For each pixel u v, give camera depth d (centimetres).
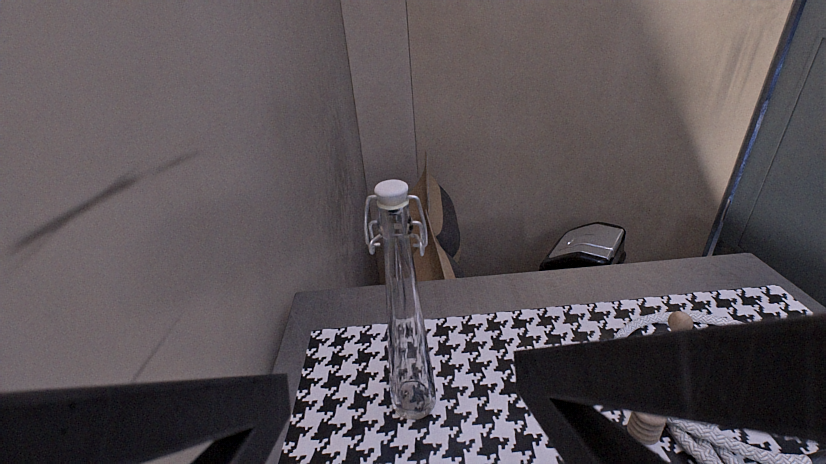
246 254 36.3
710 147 151.6
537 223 165.7
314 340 39.1
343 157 101.9
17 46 15.9
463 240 168.6
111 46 21.2
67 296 17.2
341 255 86.2
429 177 127.6
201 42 31.3
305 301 44.3
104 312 19.1
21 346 15.0
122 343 20.1
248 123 39.6
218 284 30.6
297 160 56.9
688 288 41.2
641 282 42.6
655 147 150.8
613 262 123.1
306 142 63.3
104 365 18.9
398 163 150.2
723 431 28.5
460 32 128.5
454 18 126.4
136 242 21.8
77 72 18.8
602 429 7.2
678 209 164.9
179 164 26.7
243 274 35.3
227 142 34.4
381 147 146.8
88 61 19.5
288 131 53.6
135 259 21.6
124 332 20.3
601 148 150.2
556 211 163.2
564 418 7.5
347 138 112.8
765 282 41.1
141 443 5.2
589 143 149.0
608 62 134.8
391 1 123.4
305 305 43.7
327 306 43.3
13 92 15.6
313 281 59.9
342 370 35.8
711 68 137.1
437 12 125.4
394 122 142.3
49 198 16.7
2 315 14.4
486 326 38.9
